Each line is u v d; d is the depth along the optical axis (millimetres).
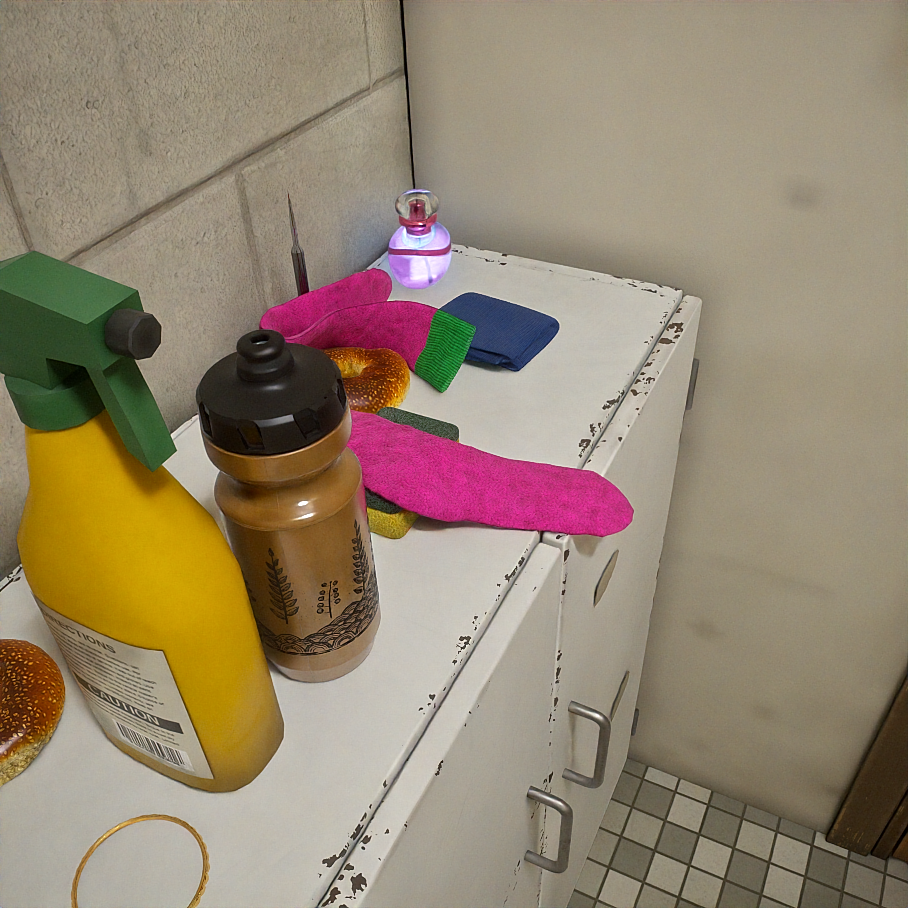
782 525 995
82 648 398
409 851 459
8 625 540
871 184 739
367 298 768
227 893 410
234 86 660
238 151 684
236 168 693
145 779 457
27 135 513
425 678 502
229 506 422
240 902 407
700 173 802
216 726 410
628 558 839
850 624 1034
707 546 1065
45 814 443
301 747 470
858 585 995
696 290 873
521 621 539
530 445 661
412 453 592
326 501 421
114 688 409
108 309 288
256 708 430
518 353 727
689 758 1332
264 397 388
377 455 591
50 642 529
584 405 697
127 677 393
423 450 595
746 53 724
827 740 1170
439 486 581
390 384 687
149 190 612
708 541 1059
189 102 623
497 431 675
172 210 641
